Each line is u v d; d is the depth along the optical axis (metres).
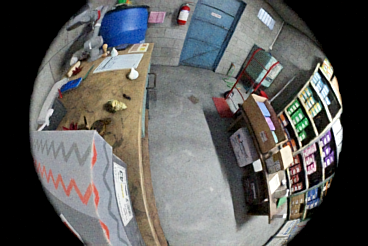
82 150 0.055
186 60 1.995
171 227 0.637
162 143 1.106
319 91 0.472
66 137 0.051
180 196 0.852
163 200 0.794
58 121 0.132
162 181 0.897
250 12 0.796
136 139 0.206
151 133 1.133
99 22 0.205
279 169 0.596
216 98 1.715
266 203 0.767
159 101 1.396
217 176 1.041
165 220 0.674
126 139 0.199
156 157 1.011
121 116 0.223
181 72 1.913
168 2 0.754
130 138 0.203
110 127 0.201
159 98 1.424
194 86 1.752
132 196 0.143
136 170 0.173
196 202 0.844
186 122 1.320
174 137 1.177
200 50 1.831
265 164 0.767
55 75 0.147
